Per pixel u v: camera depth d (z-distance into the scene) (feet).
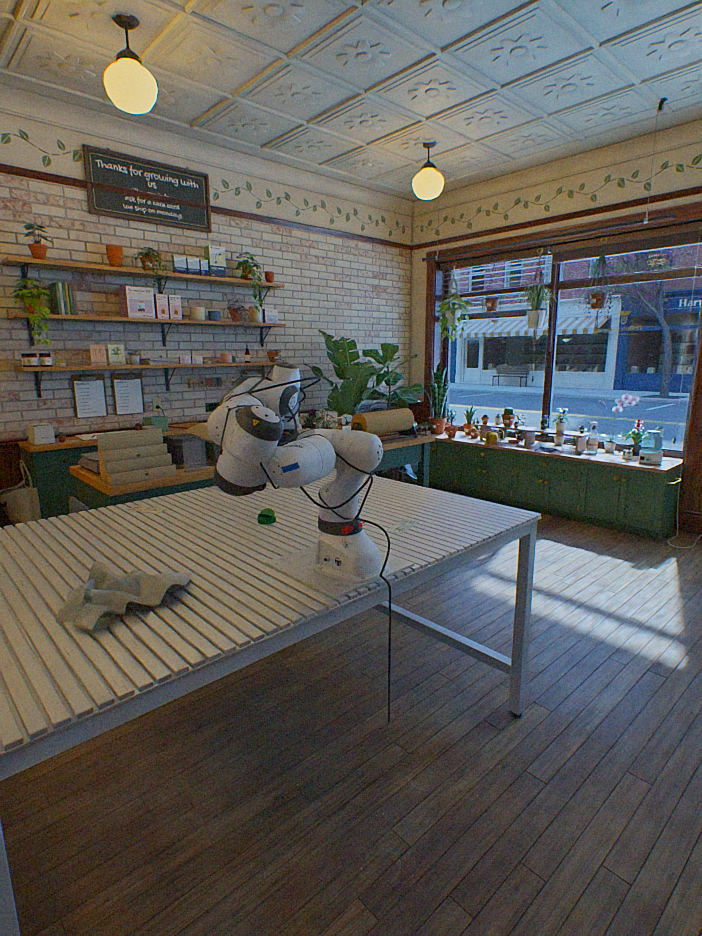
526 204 15.944
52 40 8.932
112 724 3.103
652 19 8.522
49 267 11.471
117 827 5.412
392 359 15.847
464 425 18.637
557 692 7.503
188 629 3.807
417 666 8.151
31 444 11.236
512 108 11.542
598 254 14.789
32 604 4.210
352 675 7.937
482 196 16.947
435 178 13.274
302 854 5.105
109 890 4.776
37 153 11.240
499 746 6.483
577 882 4.814
